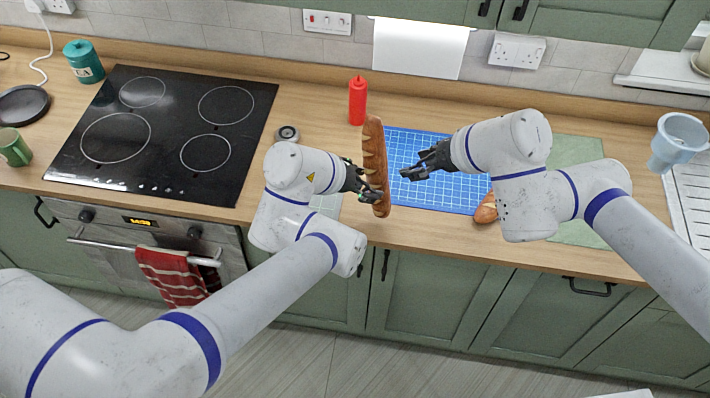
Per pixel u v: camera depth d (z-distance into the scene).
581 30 1.099
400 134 1.625
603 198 0.895
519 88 1.646
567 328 1.696
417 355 2.125
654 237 0.804
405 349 2.139
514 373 2.088
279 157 1.047
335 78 1.725
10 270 0.610
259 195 1.482
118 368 0.530
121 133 1.605
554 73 1.579
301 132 1.628
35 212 1.553
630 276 1.347
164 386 0.548
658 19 1.055
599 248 1.394
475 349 1.955
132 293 2.084
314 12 1.523
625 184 0.936
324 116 1.670
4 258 2.013
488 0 1.031
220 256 1.571
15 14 1.749
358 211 1.455
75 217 1.575
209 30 1.668
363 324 1.940
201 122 1.638
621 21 1.067
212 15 1.618
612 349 1.753
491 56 1.528
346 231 1.045
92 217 1.536
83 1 1.657
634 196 1.500
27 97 1.679
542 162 0.914
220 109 1.673
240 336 0.700
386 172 1.267
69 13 1.663
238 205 1.460
